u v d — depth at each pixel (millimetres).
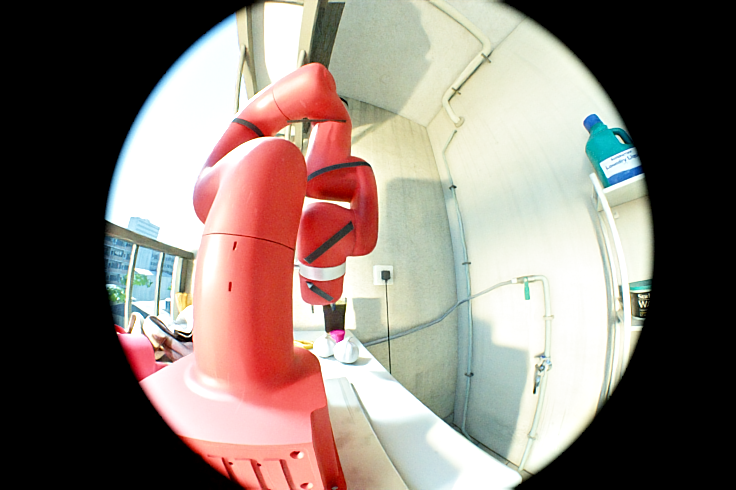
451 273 886
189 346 130
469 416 577
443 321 787
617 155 132
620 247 142
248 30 149
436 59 626
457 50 540
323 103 185
